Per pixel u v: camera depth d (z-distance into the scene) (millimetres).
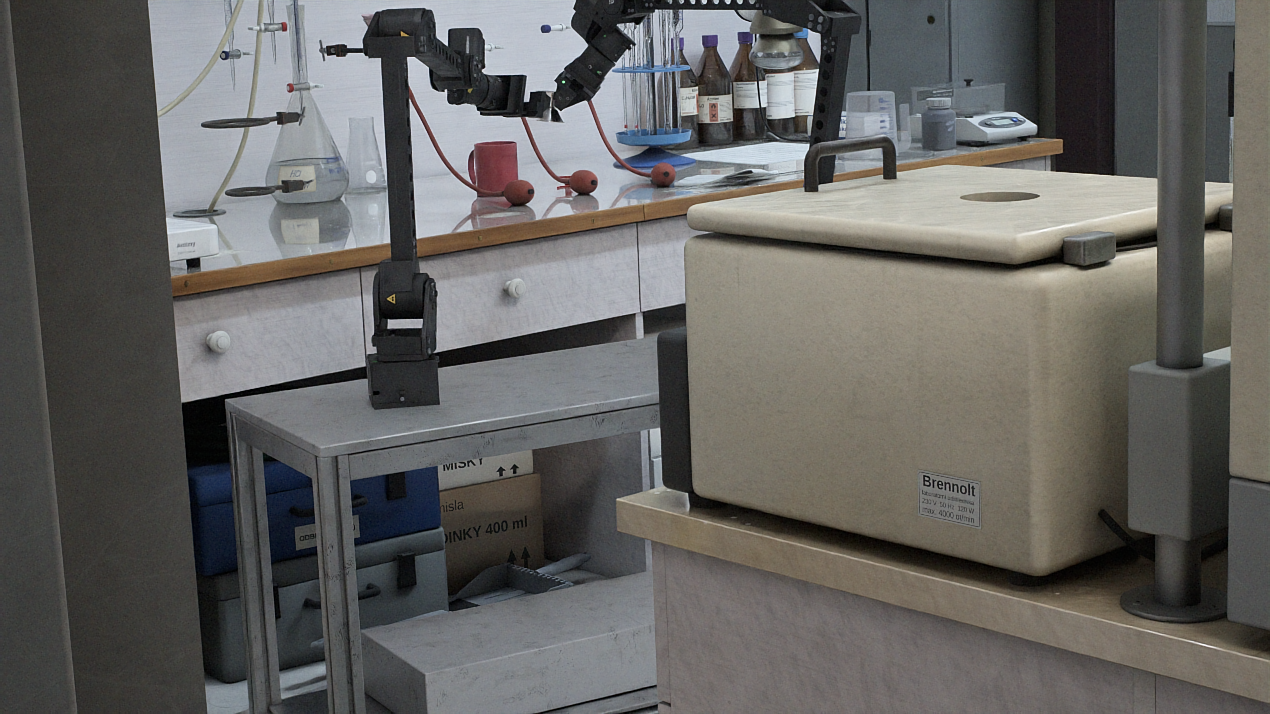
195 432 3635
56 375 294
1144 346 1597
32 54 287
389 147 3122
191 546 312
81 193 294
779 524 1768
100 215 296
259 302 3363
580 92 3768
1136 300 1583
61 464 296
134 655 308
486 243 3629
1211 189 1724
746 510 1814
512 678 3183
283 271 3363
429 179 4400
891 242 1602
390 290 3134
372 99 4358
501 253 3680
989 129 4590
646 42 4478
